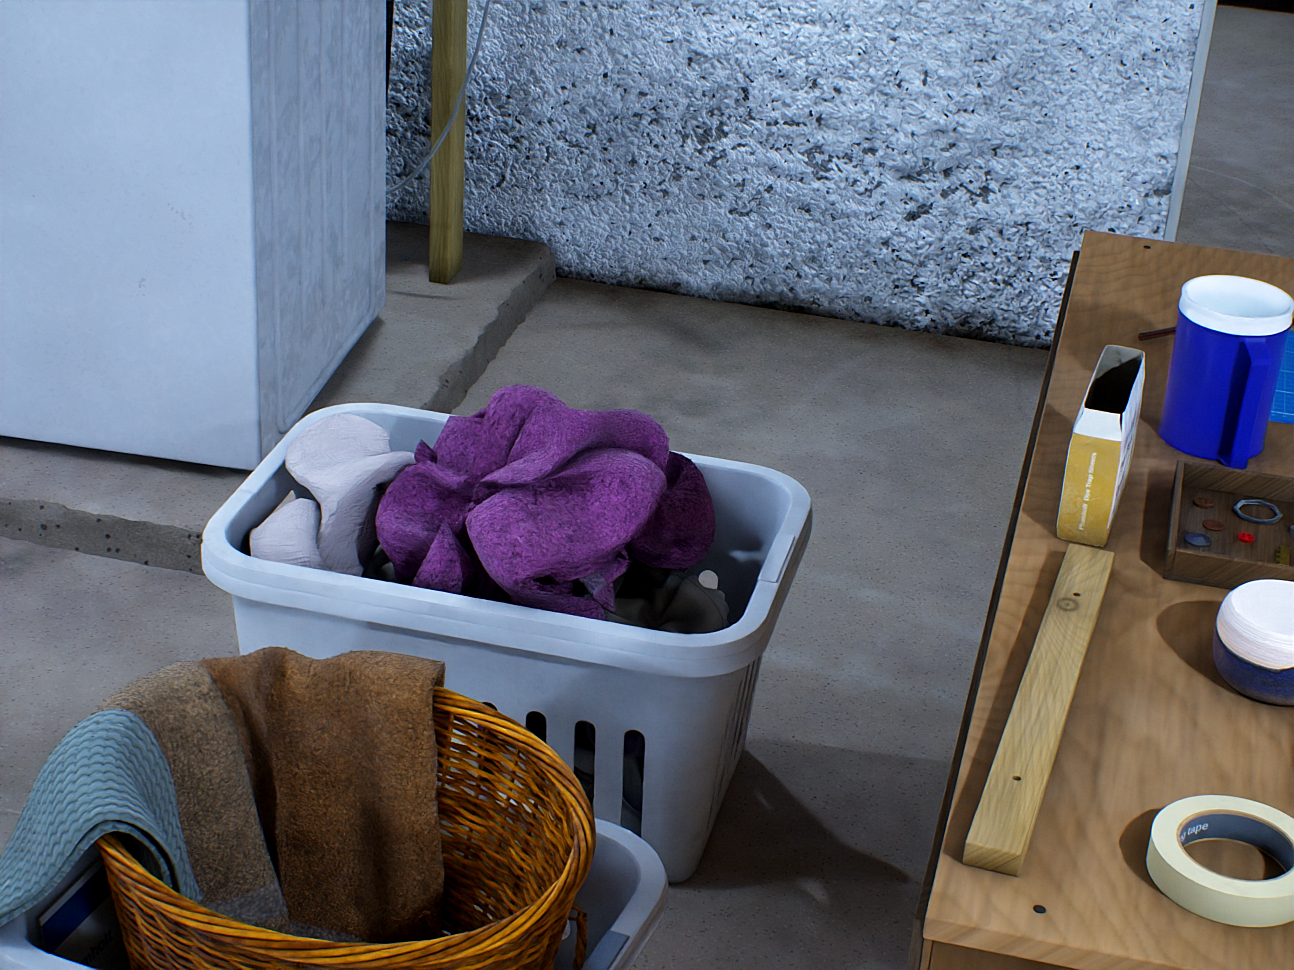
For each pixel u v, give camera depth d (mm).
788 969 2737
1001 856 1516
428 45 4412
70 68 3309
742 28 4247
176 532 3461
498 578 2671
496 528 2686
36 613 3347
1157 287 2440
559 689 2734
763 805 3027
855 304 4430
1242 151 5468
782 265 4428
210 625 3344
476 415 2993
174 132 3323
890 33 4180
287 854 2442
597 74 4347
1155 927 1481
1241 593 1743
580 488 2748
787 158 4338
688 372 4202
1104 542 1923
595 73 4347
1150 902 1504
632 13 4284
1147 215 4210
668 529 2784
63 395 3561
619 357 4243
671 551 2859
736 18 4245
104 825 2118
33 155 3383
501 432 2805
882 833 2987
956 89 4195
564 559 2680
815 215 4366
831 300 4439
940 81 4196
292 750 2394
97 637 3299
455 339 4104
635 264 4511
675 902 2837
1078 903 1499
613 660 2651
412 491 2864
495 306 4254
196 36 3249
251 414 3513
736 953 2757
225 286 3422
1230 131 5595
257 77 3296
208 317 3451
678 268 4491
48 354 3533
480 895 2411
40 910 2276
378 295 4097
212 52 3256
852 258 4386
